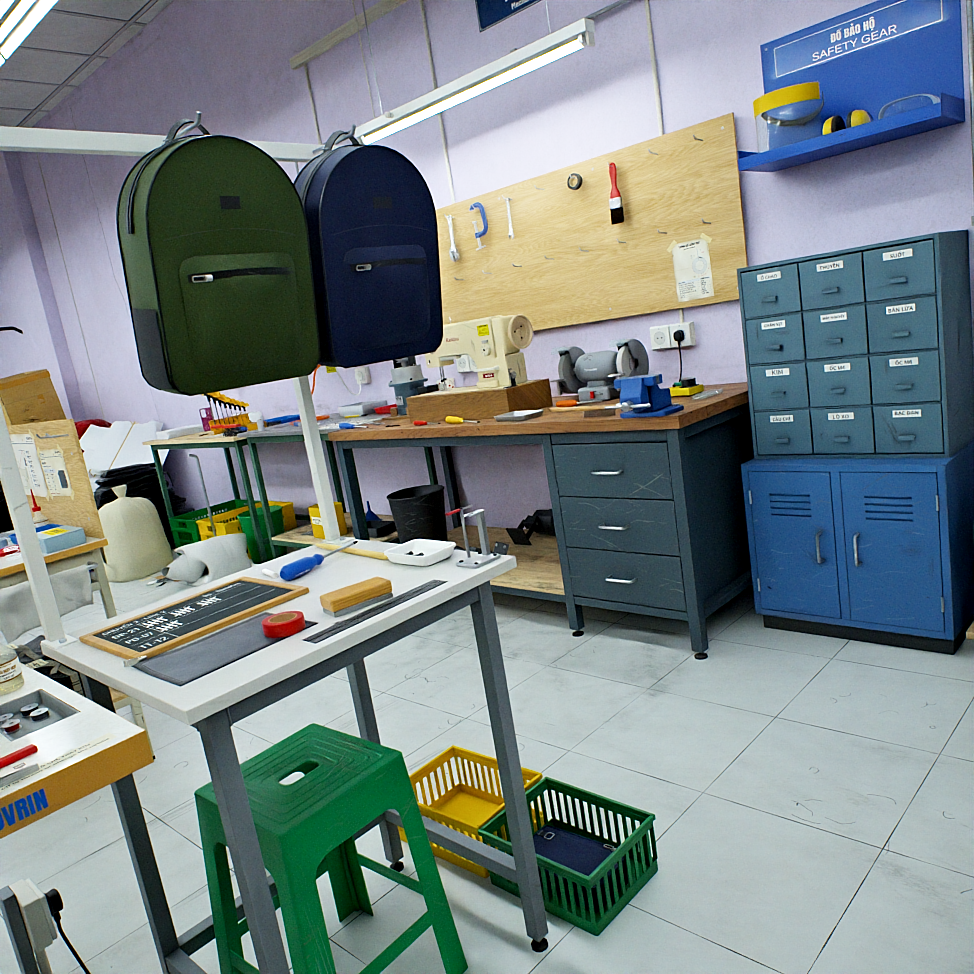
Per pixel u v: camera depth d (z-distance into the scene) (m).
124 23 5.031
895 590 2.389
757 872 1.613
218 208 1.296
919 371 2.269
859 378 2.384
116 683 1.099
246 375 1.390
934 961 1.343
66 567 2.322
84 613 4.336
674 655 2.653
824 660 2.450
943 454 2.282
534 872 1.476
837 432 2.468
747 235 2.828
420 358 4.137
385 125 3.319
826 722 2.110
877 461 2.371
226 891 1.447
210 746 1.019
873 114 2.465
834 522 2.464
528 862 1.463
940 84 2.330
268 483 5.490
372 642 1.196
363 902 1.672
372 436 3.432
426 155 3.759
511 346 3.131
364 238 1.516
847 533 2.444
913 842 1.625
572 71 3.133
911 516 2.305
